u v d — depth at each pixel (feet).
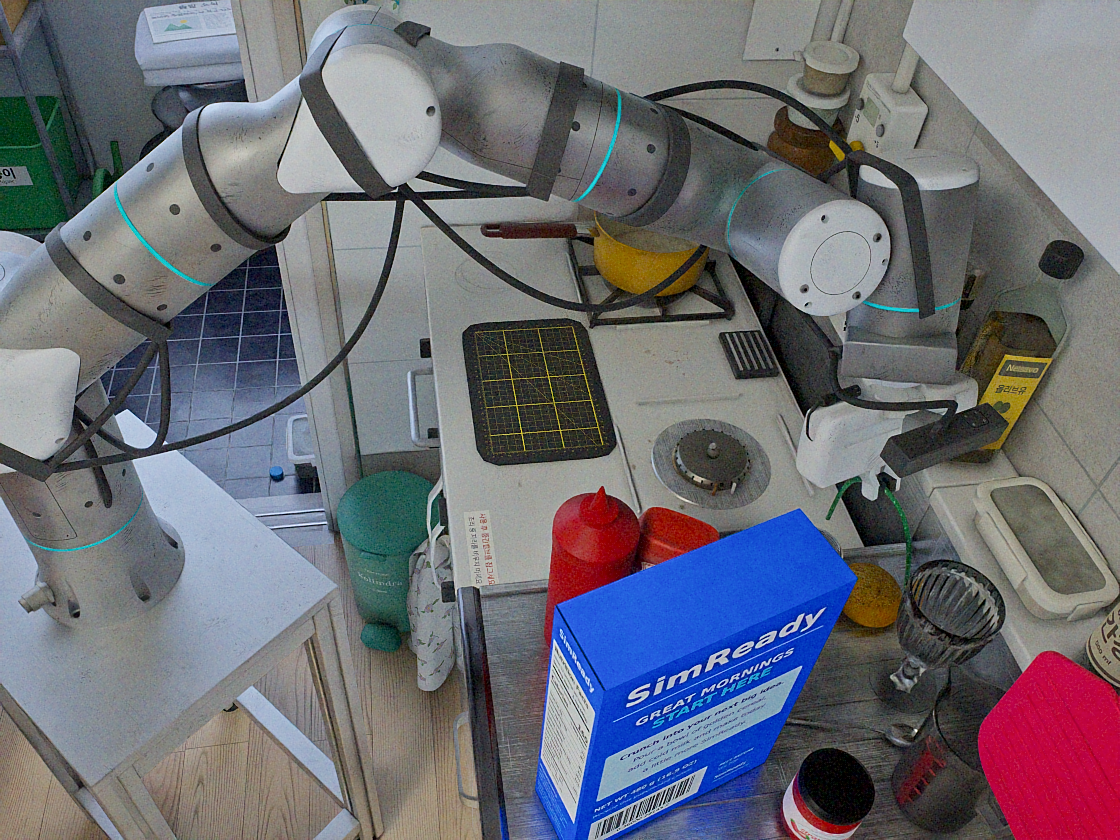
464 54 2.534
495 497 3.734
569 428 4.005
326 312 5.326
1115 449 2.974
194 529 3.735
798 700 3.137
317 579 3.614
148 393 7.690
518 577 3.480
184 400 7.664
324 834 4.958
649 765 2.469
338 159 2.238
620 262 4.422
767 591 2.204
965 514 3.293
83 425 2.920
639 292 4.500
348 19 2.427
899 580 3.505
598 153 2.585
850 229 2.525
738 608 2.166
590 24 4.354
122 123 9.222
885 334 2.761
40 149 8.329
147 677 3.289
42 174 8.474
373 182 2.284
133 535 3.308
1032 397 3.352
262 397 7.747
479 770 2.879
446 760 5.742
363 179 2.270
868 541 3.945
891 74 3.997
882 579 3.354
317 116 2.169
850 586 2.260
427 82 2.214
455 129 2.546
